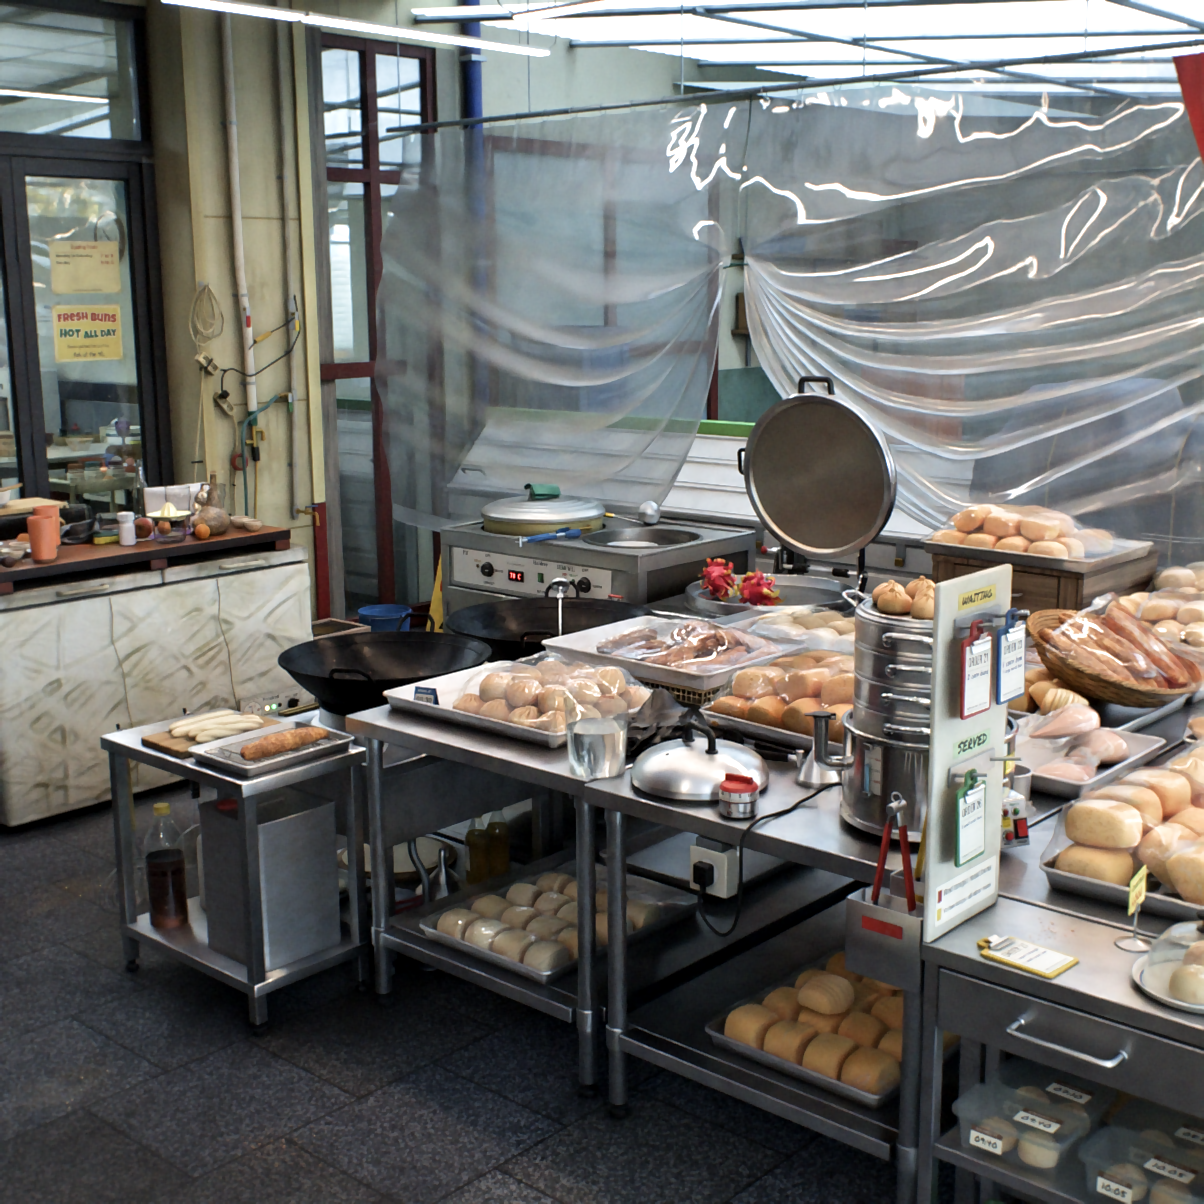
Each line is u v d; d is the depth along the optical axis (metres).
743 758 2.992
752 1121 3.154
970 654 2.210
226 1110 3.214
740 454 5.508
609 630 4.060
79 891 4.391
